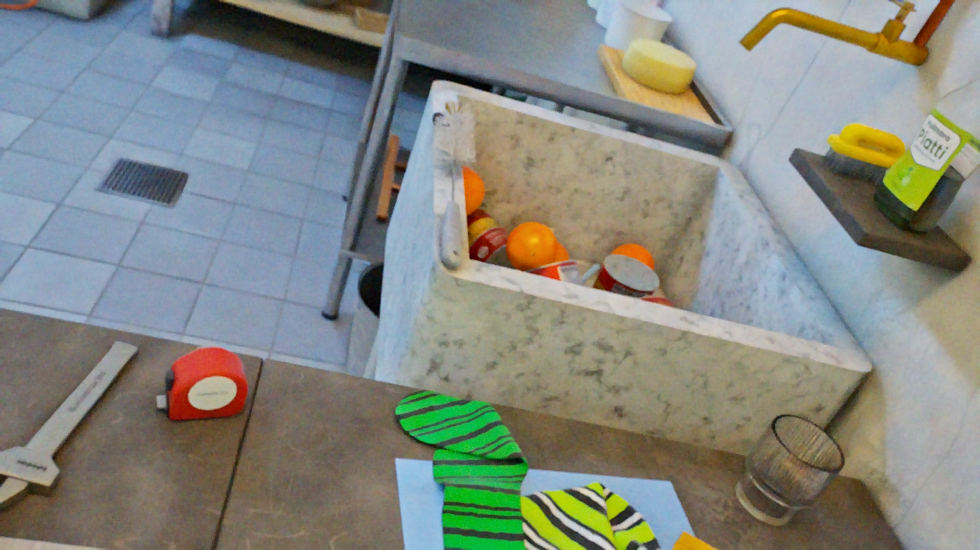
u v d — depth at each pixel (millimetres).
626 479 834
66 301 1850
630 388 962
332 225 2433
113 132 2481
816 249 1148
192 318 1926
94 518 625
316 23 3137
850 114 1148
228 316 1970
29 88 2537
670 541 784
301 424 761
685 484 857
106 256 2013
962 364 867
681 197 1410
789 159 1024
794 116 1282
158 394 739
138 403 724
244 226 2291
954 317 891
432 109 1210
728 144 1464
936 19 1003
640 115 1406
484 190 1385
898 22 1003
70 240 2021
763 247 1194
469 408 842
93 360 749
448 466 769
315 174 2649
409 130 3140
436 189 1004
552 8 1853
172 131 2590
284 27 3602
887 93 1084
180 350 791
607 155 1358
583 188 1391
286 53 3377
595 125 1358
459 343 912
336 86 3271
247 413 753
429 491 741
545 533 737
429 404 827
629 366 942
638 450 877
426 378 940
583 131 1331
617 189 1395
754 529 835
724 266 1288
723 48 1576
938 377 893
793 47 1334
